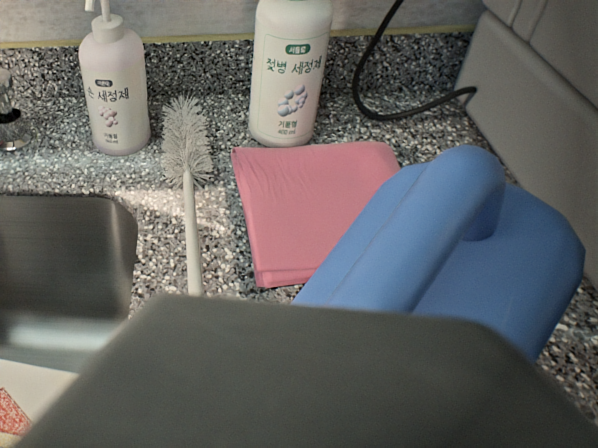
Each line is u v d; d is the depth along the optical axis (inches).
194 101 18.31
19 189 17.66
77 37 20.19
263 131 17.51
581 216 12.16
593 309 11.98
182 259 14.36
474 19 17.80
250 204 15.35
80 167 18.03
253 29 19.05
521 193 5.45
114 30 15.91
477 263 5.15
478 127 16.71
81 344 21.15
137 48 16.30
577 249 4.94
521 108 14.38
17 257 20.06
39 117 20.84
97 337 21.20
